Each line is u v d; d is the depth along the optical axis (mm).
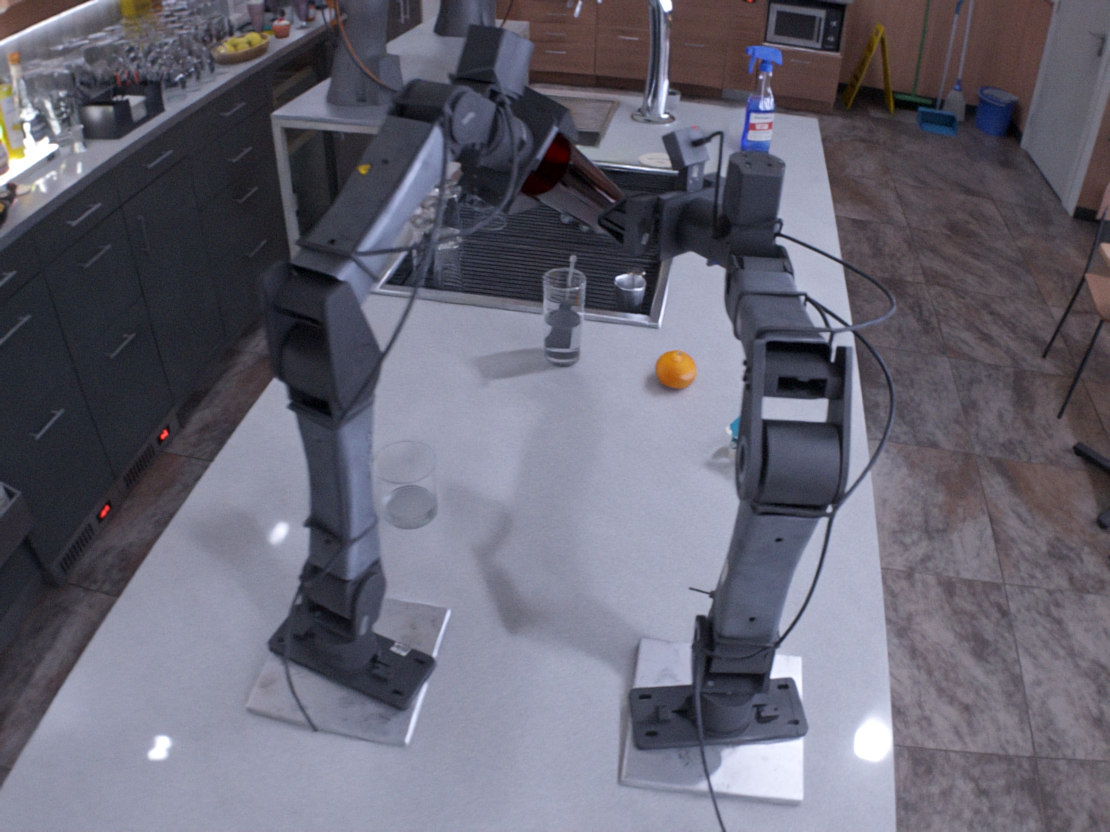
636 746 881
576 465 1248
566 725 917
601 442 1289
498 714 925
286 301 710
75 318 2188
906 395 3087
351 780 853
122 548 2399
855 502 1199
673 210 941
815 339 671
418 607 1023
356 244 693
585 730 912
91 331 2269
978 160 5084
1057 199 4694
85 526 2355
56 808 787
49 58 2543
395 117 754
